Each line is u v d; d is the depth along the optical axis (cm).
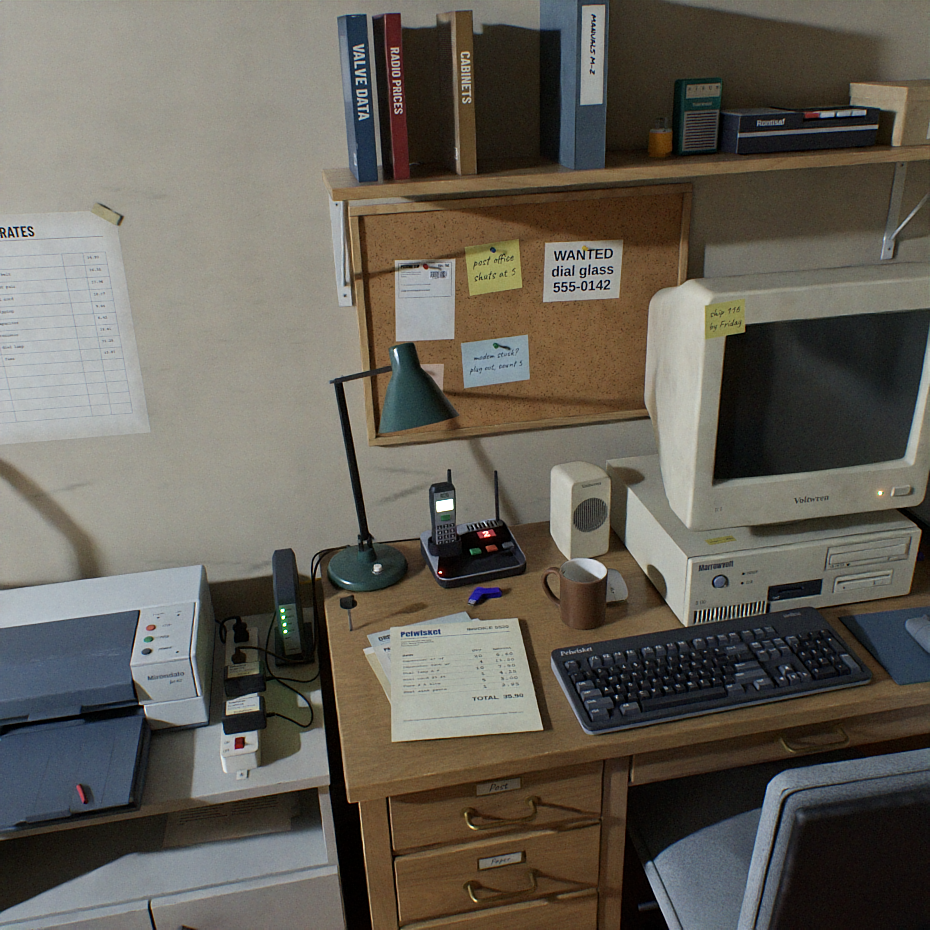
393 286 166.7
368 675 145.3
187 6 143.5
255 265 161.6
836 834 102.5
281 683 164.7
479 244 166.5
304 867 154.3
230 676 155.3
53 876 154.5
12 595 167.0
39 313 157.7
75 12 141.0
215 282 161.5
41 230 152.4
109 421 167.7
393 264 165.0
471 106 139.0
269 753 148.9
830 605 156.3
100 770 140.2
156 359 165.0
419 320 170.2
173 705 151.8
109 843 160.5
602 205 167.9
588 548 173.4
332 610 162.2
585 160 143.6
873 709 137.1
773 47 163.3
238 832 159.5
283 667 169.2
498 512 179.5
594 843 141.1
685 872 143.6
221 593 186.8
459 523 190.8
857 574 154.8
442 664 145.9
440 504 167.2
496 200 163.3
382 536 188.6
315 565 176.6
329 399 174.3
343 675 145.6
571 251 170.3
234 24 145.7
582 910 146.9
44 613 161.2
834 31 164.2
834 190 176.5
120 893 150.9
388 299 167.5
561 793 135.5
